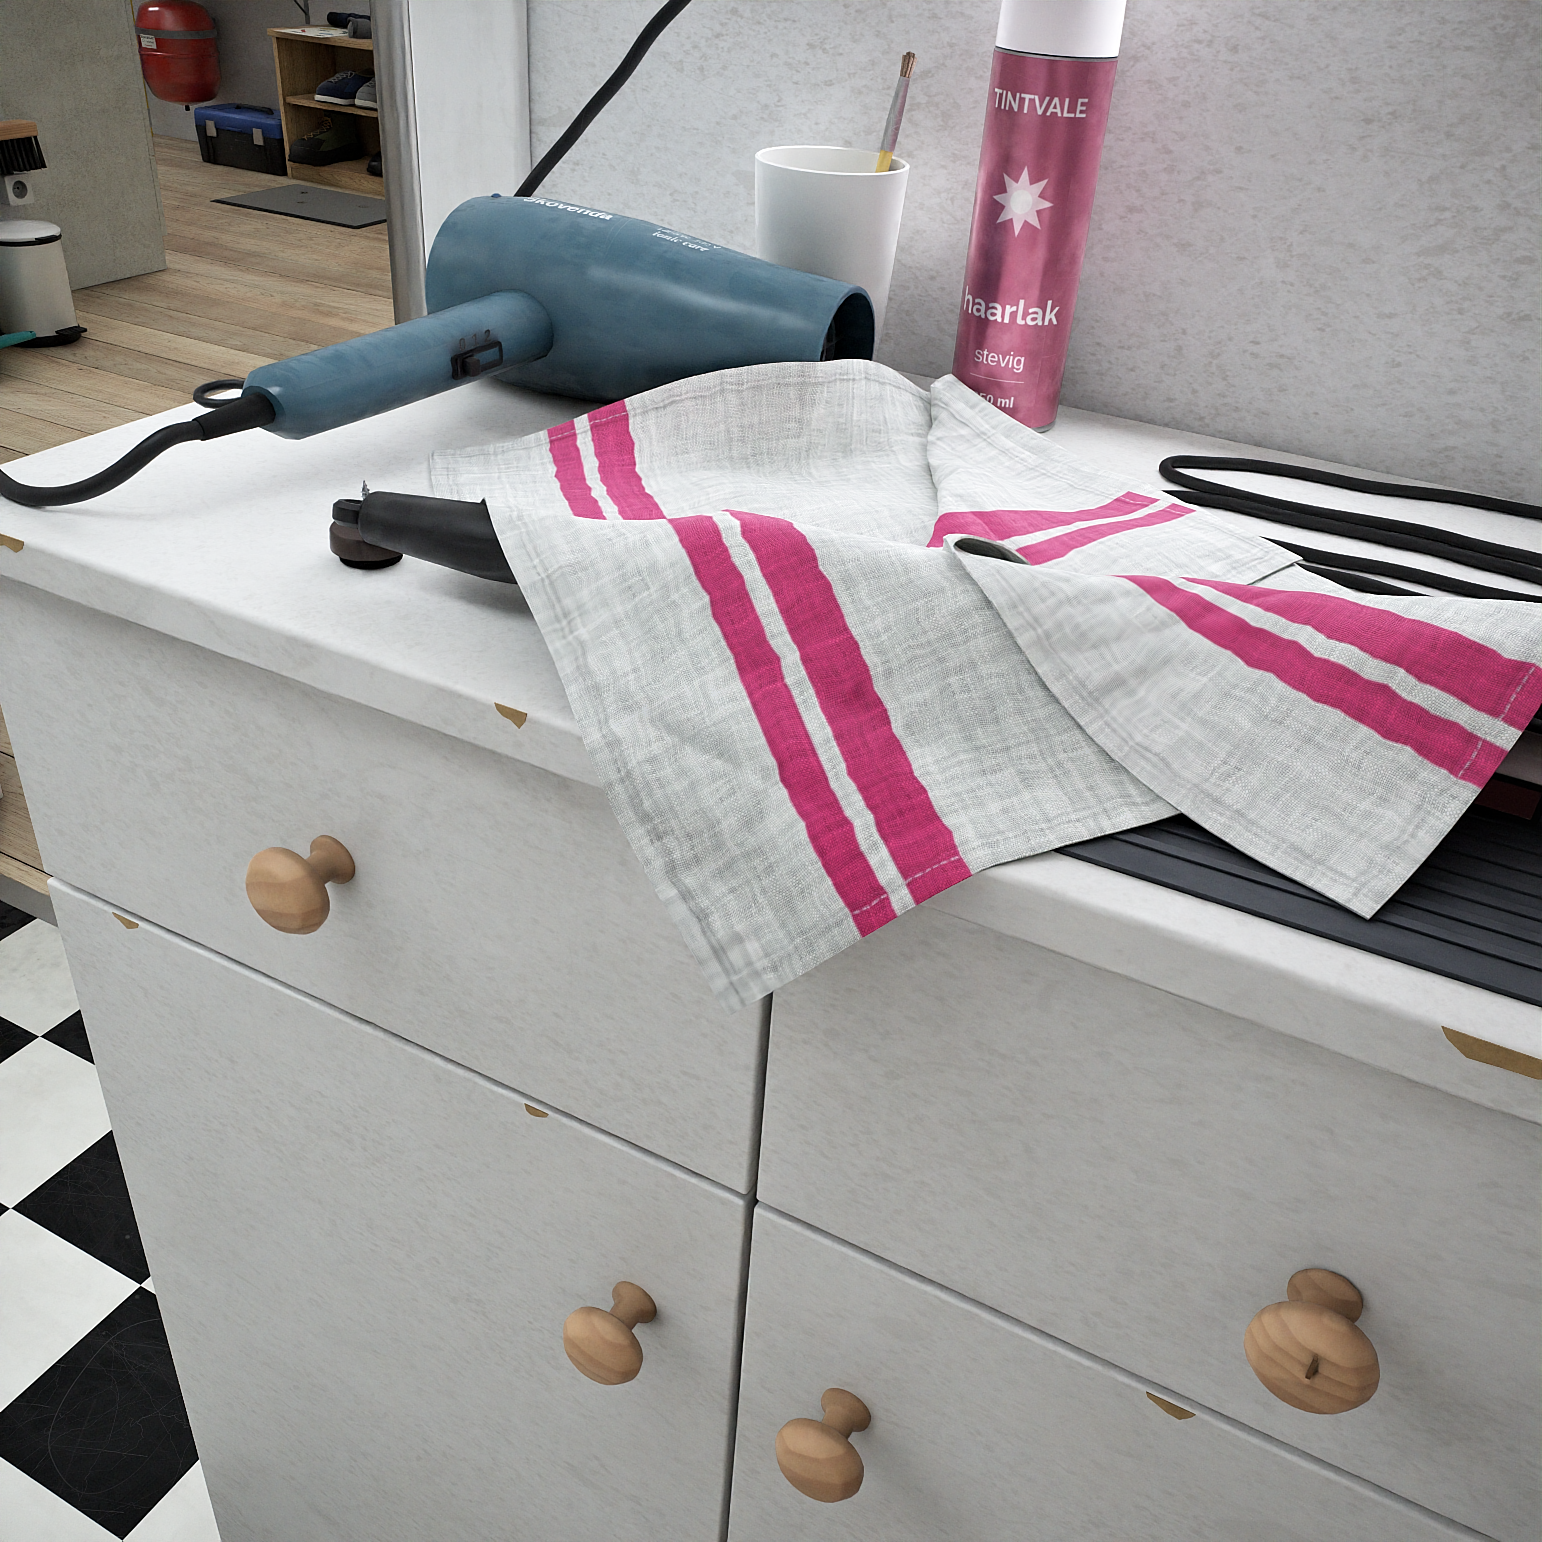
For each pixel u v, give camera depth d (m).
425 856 0.499
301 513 0.540
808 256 0.652
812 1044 0.451
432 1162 0.589
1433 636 0.388
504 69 0.761
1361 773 0.383
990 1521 0.521
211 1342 0.780
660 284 0.600
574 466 0.589
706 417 0.595
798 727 0.401
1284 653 0.403
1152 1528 0.480
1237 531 0.545
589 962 0.484
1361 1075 0.361
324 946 0.554
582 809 0.451
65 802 0.596
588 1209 0.551
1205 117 0.627
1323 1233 0.390
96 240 3.662
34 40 3.360
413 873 0.507
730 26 0.708
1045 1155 0.425
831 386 0.592
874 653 0.406
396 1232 0.629
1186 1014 0.378
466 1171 0.580
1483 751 0.373
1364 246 0.621
